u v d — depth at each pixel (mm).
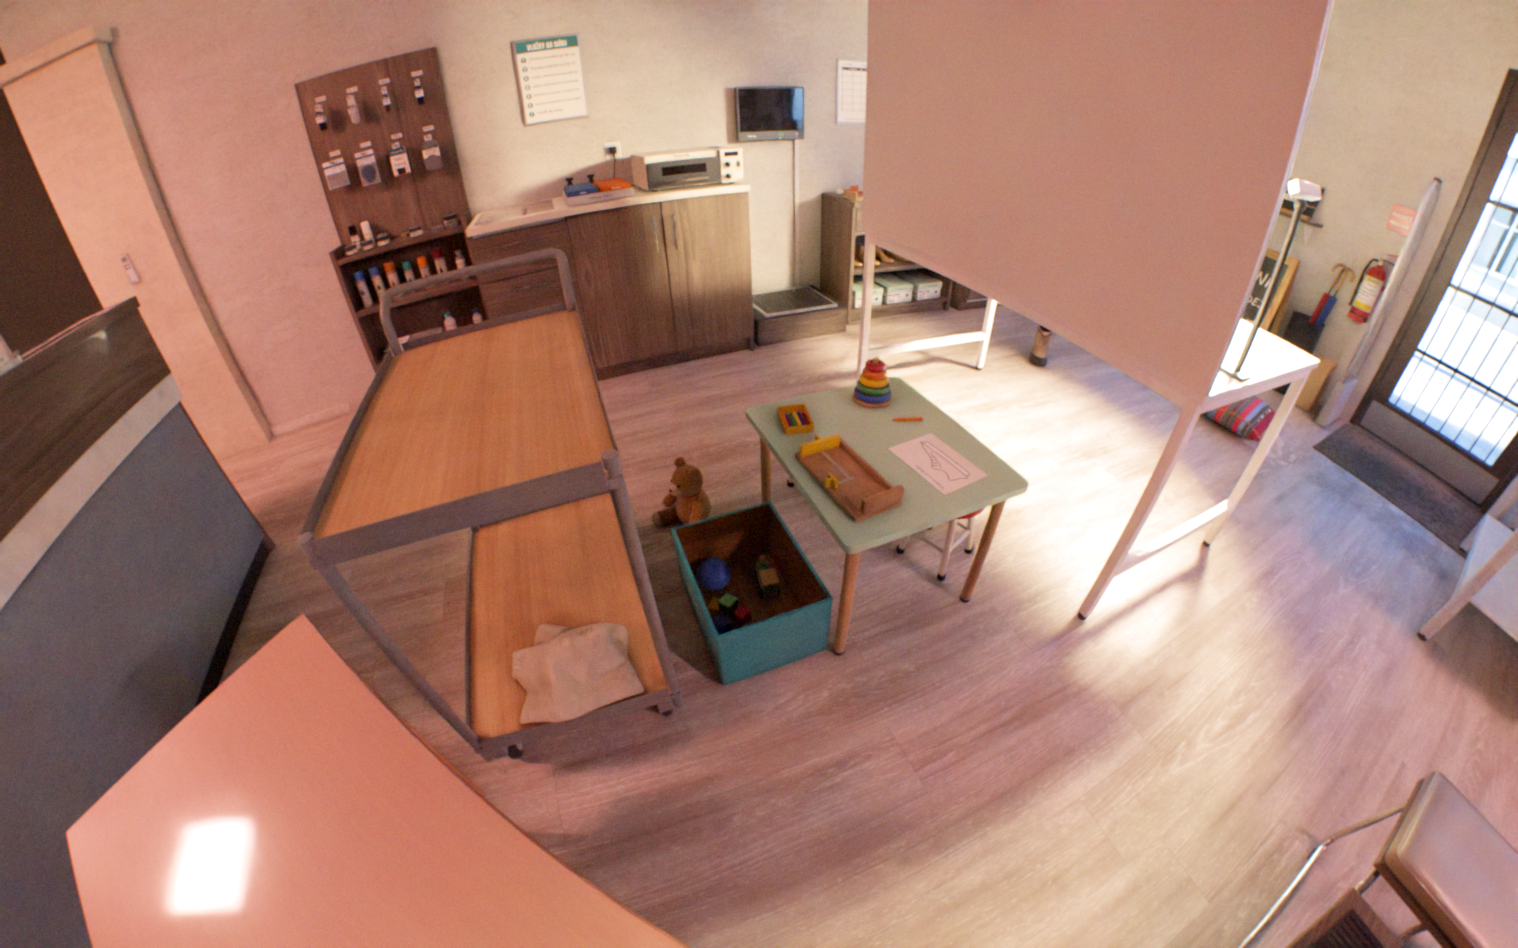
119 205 1417
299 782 407
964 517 1399
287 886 325
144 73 1222
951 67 1233
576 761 1147
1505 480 1391
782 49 2329
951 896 876
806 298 3008
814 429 1386
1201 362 868
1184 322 881
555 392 897
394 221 2156
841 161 2836
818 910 880
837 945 823
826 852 974
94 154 1239
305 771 417
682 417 2335
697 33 2154
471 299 2551
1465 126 1149
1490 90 981
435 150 1990
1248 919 698
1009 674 1280
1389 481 1770
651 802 1072
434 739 1170
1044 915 815
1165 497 1791
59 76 982
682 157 2138
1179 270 855
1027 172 1144
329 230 2053
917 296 3202
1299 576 1410
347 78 1677
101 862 287
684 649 1402
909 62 1380
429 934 317
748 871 950
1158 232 871
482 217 2160
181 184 1577
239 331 2095
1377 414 2047
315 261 2103
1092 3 775
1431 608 1185
